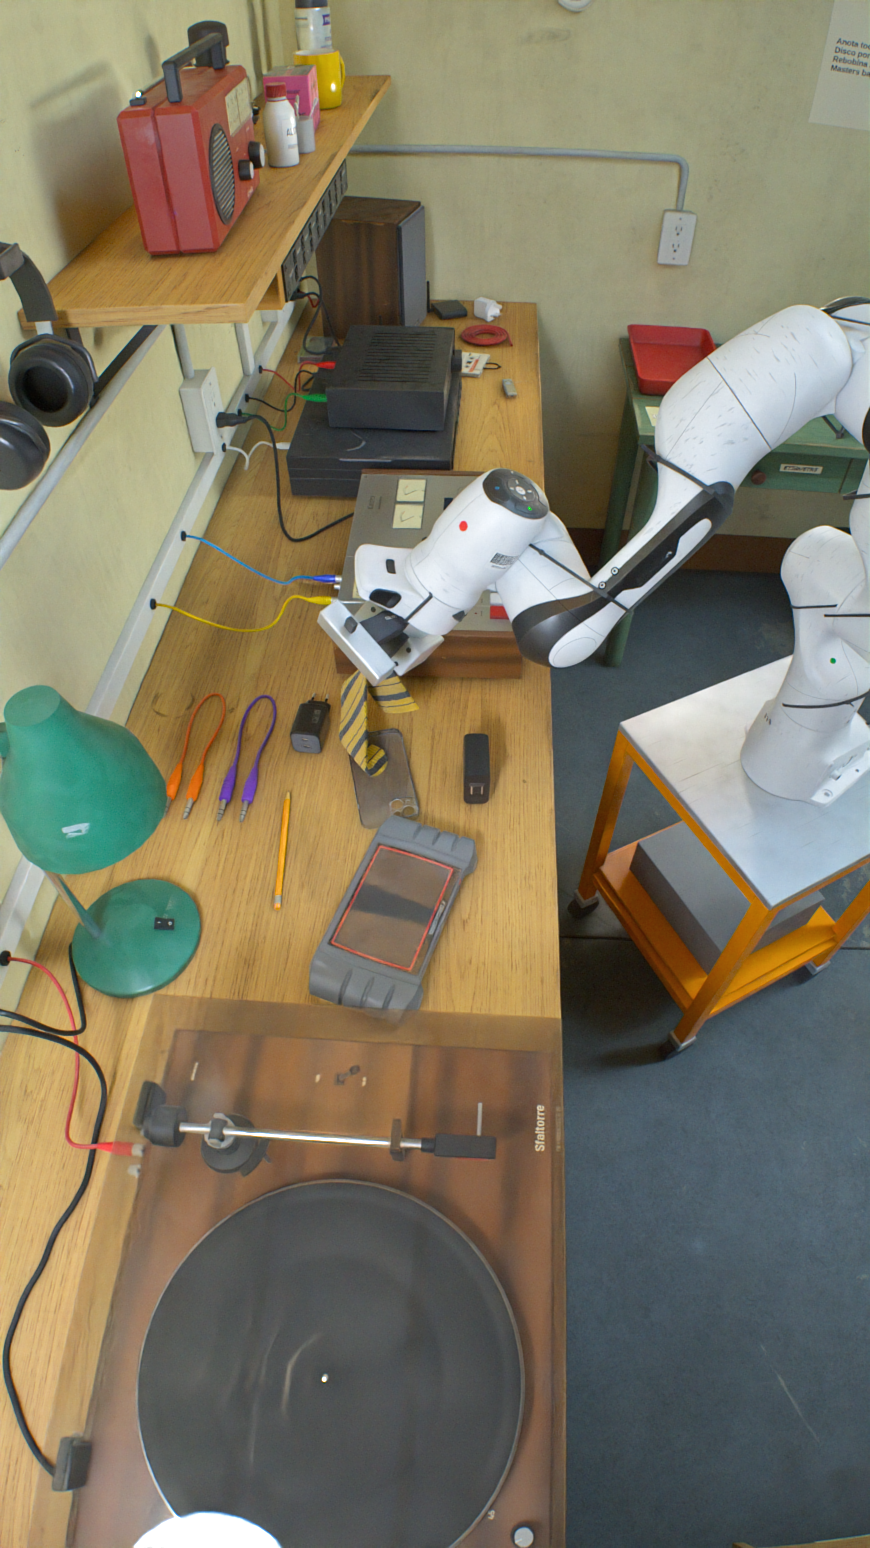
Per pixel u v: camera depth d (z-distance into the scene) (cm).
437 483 130.9
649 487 186.6
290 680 114.7
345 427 142.3
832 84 155.5
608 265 191.4
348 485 140.1
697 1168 148.9
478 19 152.3
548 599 81.5
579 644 82.6
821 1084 158.5
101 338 95.3
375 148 172.2
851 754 121.9
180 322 77.2
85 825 63.3
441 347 146.3
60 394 75.3
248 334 149.0
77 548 94.0
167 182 78.4
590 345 207.5
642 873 159.9
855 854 117.2
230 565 131.1
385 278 169.9
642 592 81.4
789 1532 110.8
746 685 138.7
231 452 149.3
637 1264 138.6
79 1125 76.6
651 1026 166.6
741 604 250.5
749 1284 136.0
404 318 176.6
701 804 122.8
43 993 85.2
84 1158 74.7
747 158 169.8
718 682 229.1
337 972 83.0
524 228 185.9
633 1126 154.0
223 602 125.4
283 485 145.8
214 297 76.8
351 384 137.1
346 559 118.3
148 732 108.6
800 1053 162.6
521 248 189.6
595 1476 117.9
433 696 112.9
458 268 194.2
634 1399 125.1
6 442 64.9
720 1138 152.3
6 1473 57.5
